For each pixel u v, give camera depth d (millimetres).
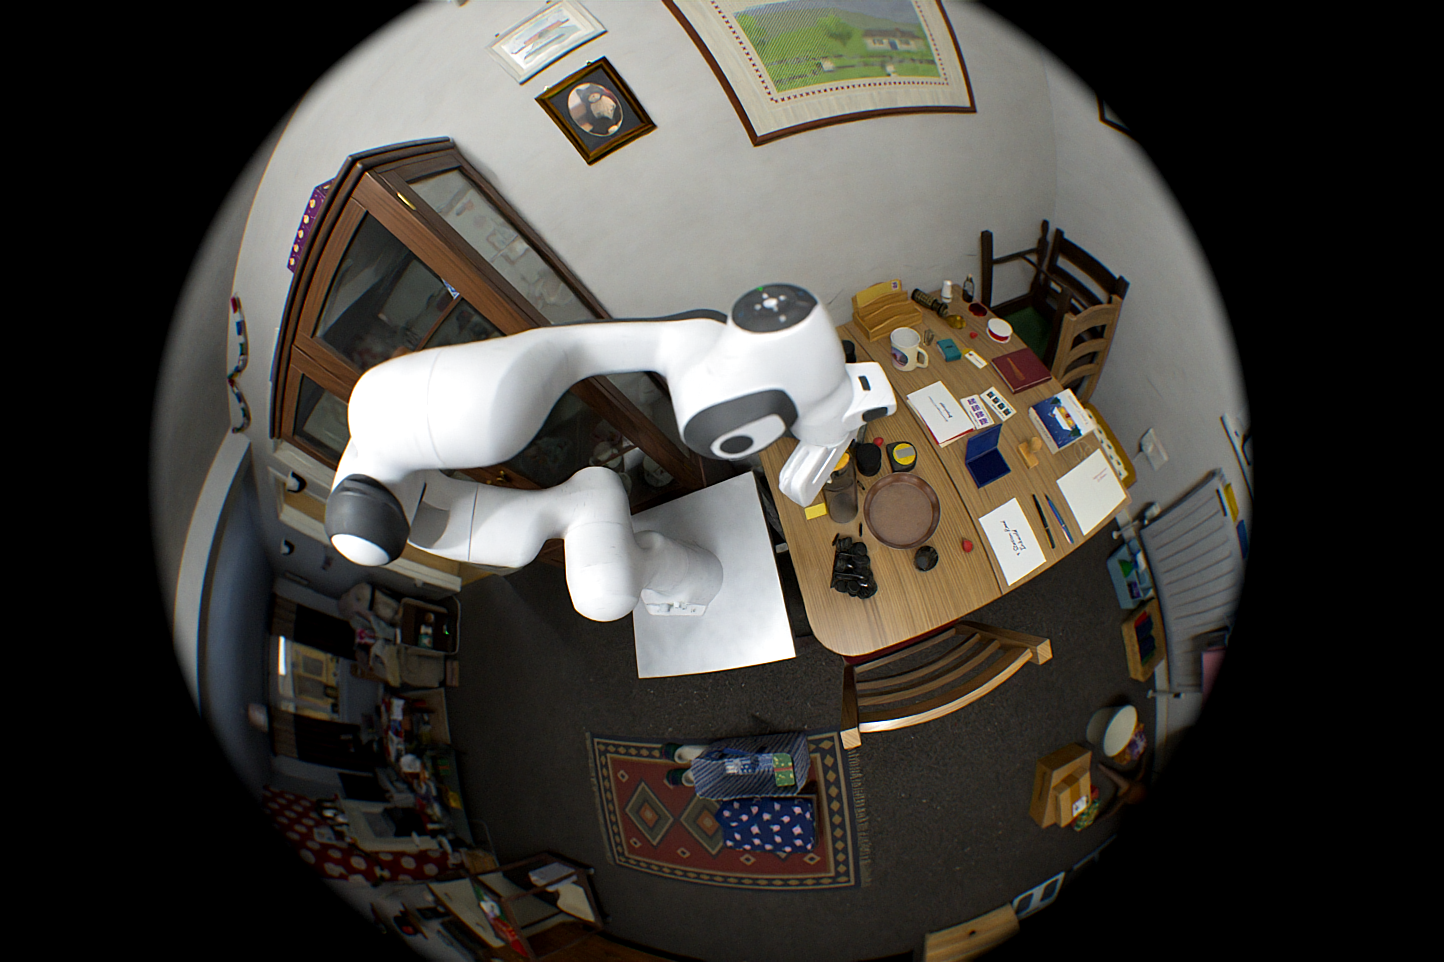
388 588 2472
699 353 295
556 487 451
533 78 243
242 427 428
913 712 368
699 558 676
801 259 753
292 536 1285
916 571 563
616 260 692
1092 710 401
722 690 1289
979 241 642
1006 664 319
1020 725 609
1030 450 477
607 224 605
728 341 247
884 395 305
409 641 1904
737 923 546
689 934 535
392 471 207
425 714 2131
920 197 556
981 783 570
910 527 601
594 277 719
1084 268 434
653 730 1319
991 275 688
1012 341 611
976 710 758
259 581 1195
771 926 486
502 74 204
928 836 543
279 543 1308
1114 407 568
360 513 182
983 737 681
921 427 678
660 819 1048
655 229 641
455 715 1977
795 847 636
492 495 364
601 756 1340
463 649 2260
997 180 426
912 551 584
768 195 591
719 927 546
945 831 518
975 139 334
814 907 508
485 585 2439
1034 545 439
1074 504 405
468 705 1951
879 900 411
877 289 782
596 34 180
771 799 808
